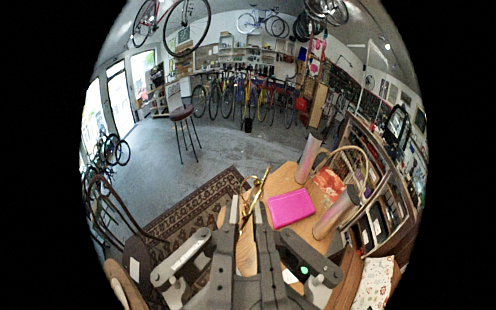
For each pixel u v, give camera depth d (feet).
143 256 0.722
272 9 5.798
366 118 2.944
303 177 1.438
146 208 2.505
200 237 0.194
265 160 5.244
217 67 11.301
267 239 0.212
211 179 4.142
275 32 8.311
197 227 2.787
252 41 9.251
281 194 1.394
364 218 1.742
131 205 2.162
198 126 6.981
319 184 2.512
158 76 6.289
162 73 6.296
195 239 0.186
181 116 3.256
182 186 3.686
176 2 0.983
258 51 9.715
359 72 7.231
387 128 1.998
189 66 11.002
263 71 10.594
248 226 1.079
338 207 0.681
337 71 8.294
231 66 10.869
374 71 4.548
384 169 1.413
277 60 9.929
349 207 0.564
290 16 6.754
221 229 0.227
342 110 11.301
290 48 9.050
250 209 0.297
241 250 0.897
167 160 4.471
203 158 4.908
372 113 6.644
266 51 9.759
